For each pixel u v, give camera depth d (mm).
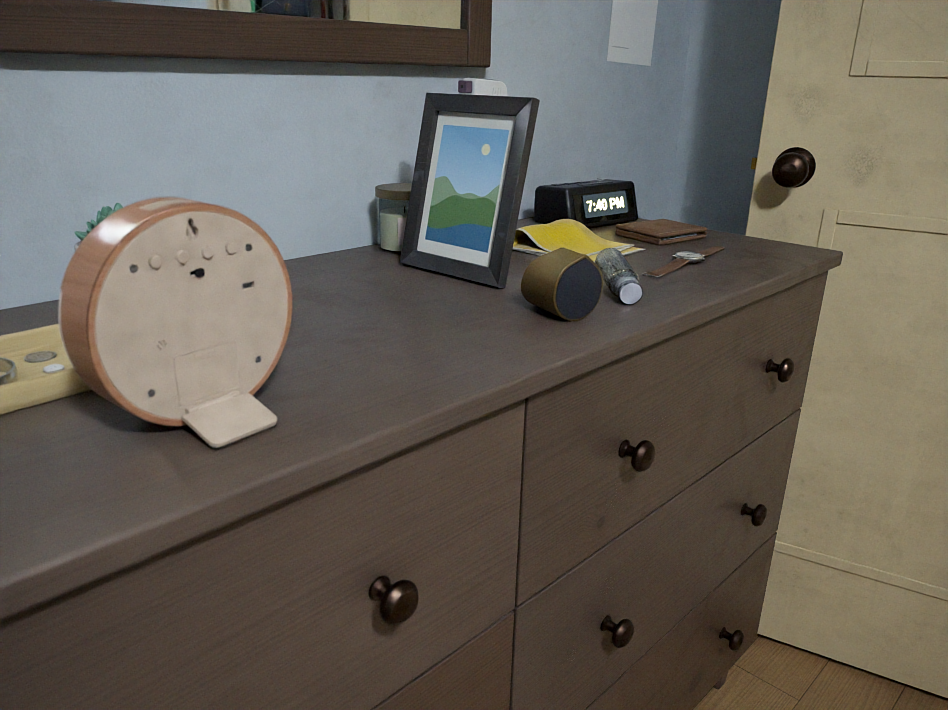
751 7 1441
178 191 864
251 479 451
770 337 1012
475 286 873
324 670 553
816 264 1031
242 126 899
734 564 1155
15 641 382
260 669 507
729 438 1003
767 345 1012
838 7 1124
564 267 729
